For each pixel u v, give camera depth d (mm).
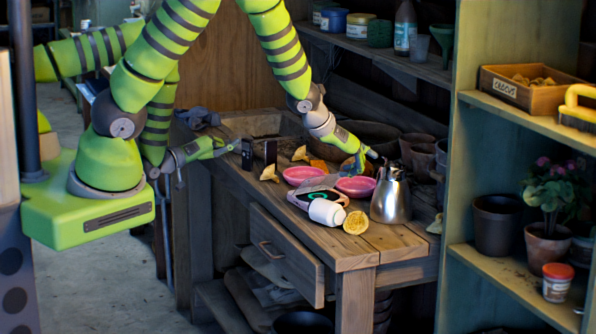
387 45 2785
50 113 6616
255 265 3218
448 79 2364
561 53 2067
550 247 1873
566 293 1794
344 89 3285
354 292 2125
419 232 2220
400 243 2154
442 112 2882
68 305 3631
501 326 2250
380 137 2986
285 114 3304
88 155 1830
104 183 1851
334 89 3366
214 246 3594
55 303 3645
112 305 3645
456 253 2054
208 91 3387
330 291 2197
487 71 1928
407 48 2643
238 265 3465
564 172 1834
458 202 2071
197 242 3401
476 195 2087
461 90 1981
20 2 1841
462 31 1936
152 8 5190
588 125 1673
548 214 2200
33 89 1915
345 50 3497
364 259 2090
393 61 2587
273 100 3507
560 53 2065
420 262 2229
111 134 1806
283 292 3145
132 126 1807
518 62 2023
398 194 2256
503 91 1868
